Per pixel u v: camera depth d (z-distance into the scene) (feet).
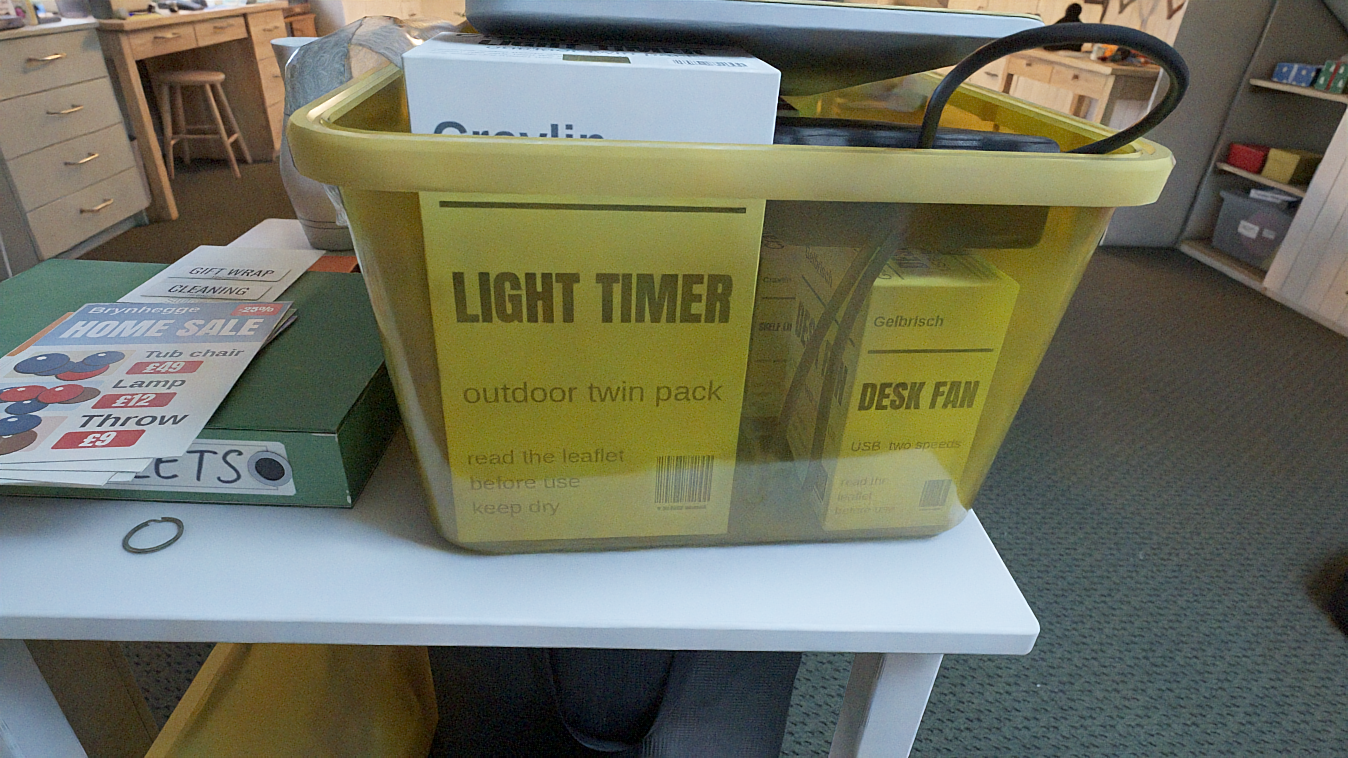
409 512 1.551
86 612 1.283
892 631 1.352
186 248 9.081
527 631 1.325
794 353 1.720
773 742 3.064
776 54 1.485
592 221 1.165
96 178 8.673
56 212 8.062
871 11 1.169
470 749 3.128
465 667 2.863
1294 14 9.645
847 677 4.090
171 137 11.363
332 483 1.514
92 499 1.529
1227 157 10.471
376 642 1.329
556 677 2.872
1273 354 8.094
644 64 1.063
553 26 1.218
